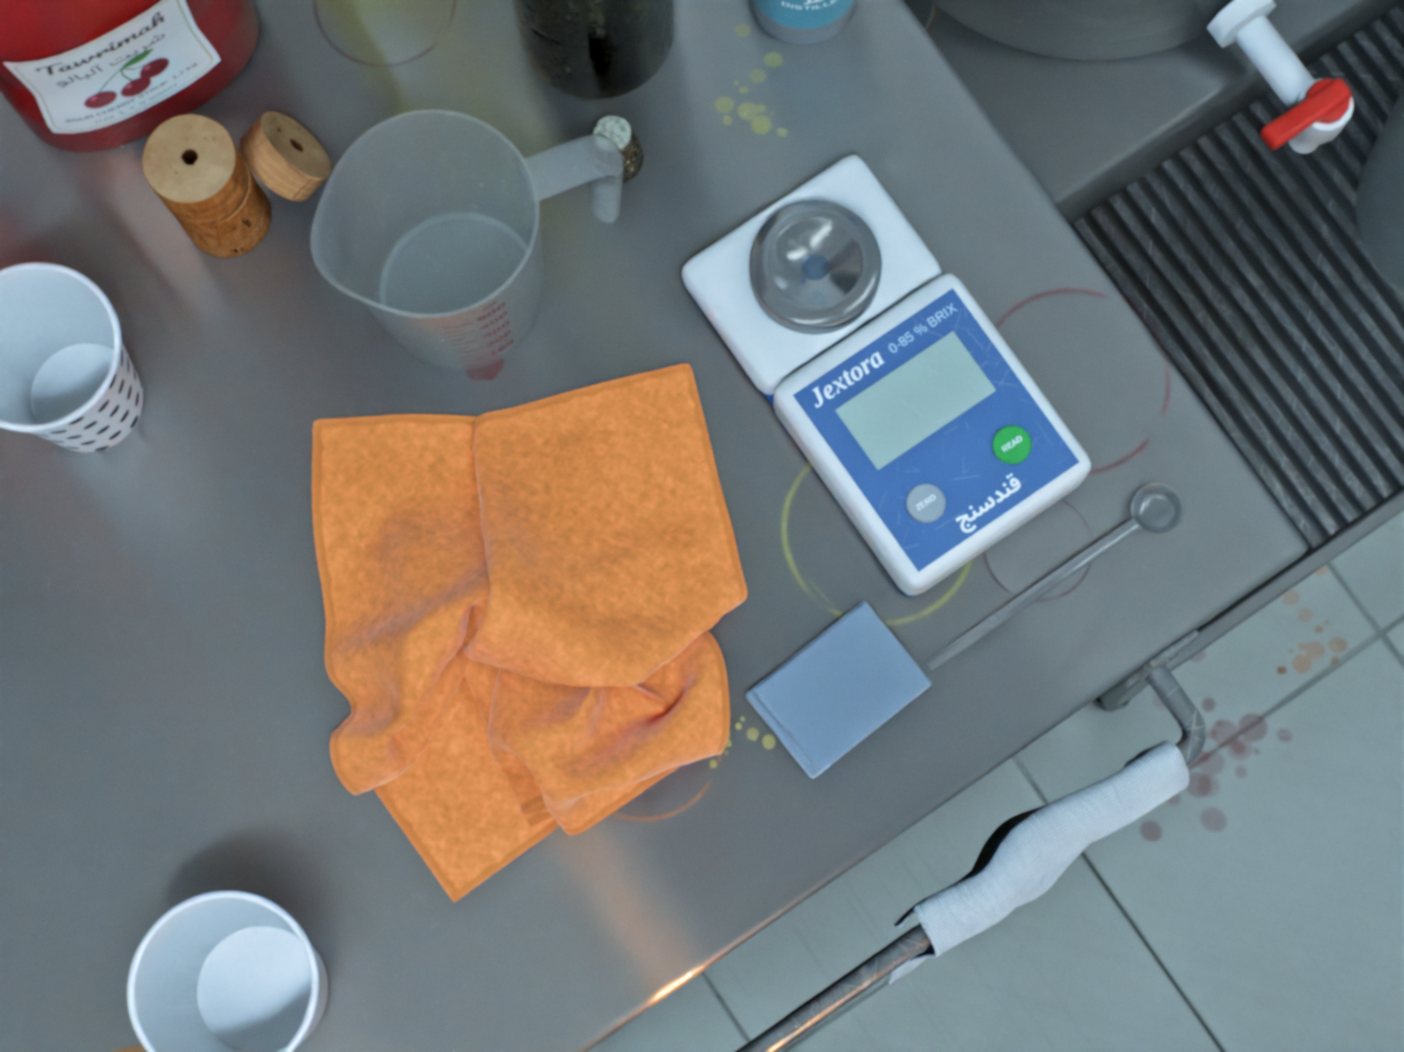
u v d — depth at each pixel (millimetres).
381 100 1223
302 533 1184
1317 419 1818
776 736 1164
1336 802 2014
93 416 1123
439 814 1158
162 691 1170
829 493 1185
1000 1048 1981
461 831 1156
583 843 1156
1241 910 1999
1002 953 1994
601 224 1210
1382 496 1797
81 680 1172
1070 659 1170
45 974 1147
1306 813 2013
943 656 1168
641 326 1201
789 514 1184
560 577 1149
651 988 1144
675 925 1149
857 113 1220
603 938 1148
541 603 1136
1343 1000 1986
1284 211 1834
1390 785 2016
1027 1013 1986
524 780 1152
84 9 1080
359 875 1154
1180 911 1999
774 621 1174
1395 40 1857
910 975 1992
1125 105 1514
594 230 1210
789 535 1182
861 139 1217
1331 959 1992
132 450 1192
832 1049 1982
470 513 1178
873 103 1221
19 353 1166
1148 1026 1983
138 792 1162
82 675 1172
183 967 1113
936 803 1159
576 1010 1142
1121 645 1171
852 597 1176
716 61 1225
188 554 1182
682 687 1163
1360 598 2045
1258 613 2043
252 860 1156
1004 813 2015
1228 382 1811
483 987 1144
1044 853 1214
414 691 1135
